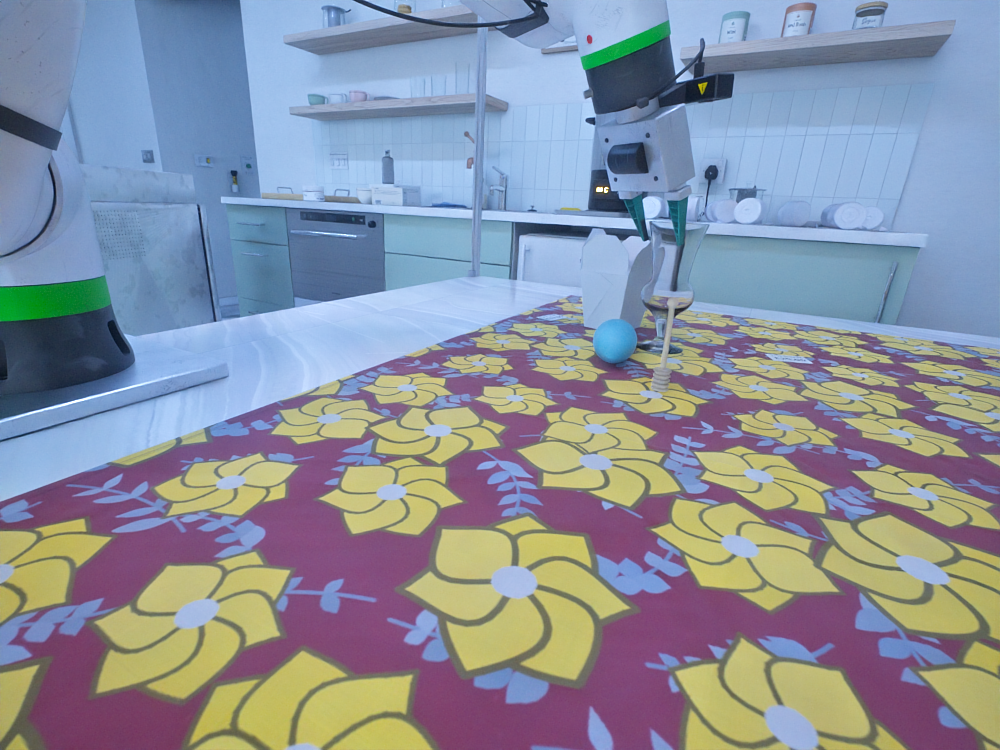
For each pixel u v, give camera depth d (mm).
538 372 637
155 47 3493
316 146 2874
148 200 1496
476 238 1442
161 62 3543
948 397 617
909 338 931
